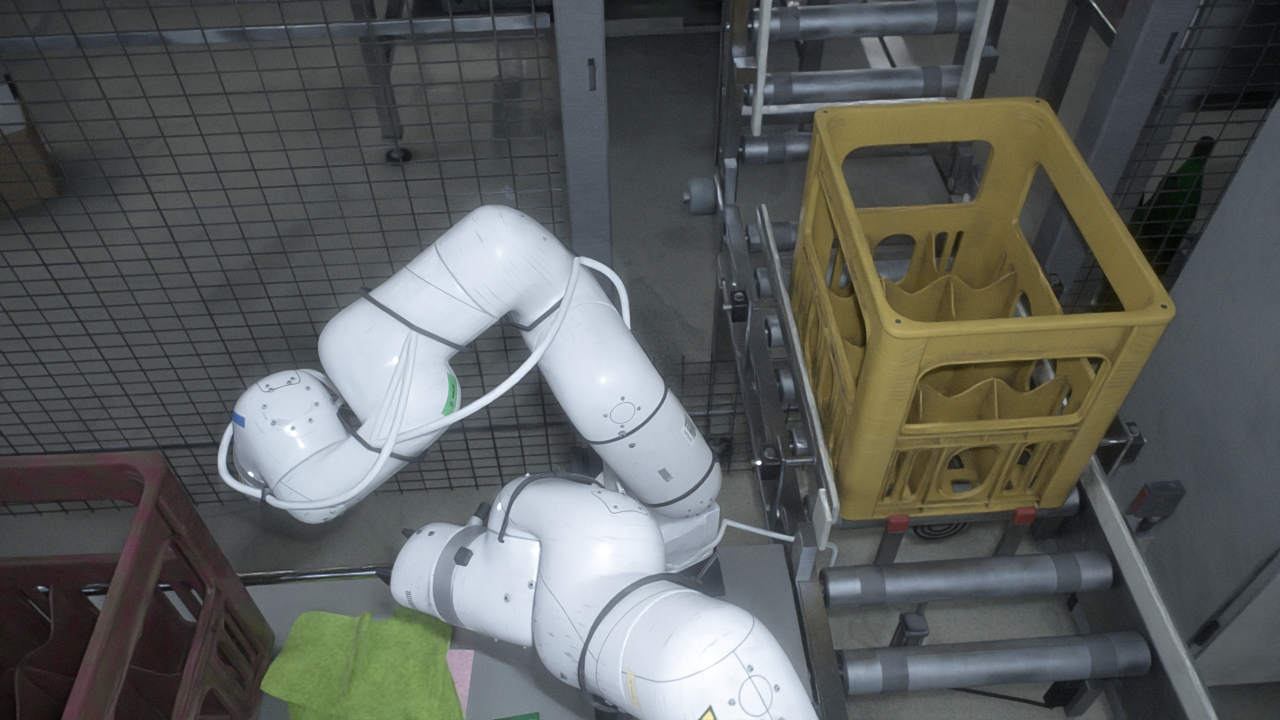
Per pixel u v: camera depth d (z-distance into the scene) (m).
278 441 0.739
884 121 1.231
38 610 1.073
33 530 1.989
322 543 1.959
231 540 1.967
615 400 0.737
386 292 0.739
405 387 0.707
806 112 1.635
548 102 3.015
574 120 1.256
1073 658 1.103
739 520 1.983
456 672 1.101
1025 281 1.292
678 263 2.509
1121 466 1.713
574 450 1.262
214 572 0.963
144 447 1.749
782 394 1.393
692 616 0.512
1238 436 1.393
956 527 1.452
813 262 1.276
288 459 0.742
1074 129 2.883
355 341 0.734
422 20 1.172
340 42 3.274
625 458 0.792
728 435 2.020
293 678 1.090
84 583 1.021
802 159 1.630
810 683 1.136
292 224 2.635
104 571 1.004
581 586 0.592
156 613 1.049
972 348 0.997
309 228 2.622
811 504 1.245
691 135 2.888
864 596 1.170
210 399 2.220
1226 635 1.474
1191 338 1.490
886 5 1.469
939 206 1.351
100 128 2.952
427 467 2.083
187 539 0.909
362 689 1.075
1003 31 3.266
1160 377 1.579
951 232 1.380
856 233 1.057
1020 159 1.272
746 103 1.556
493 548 0.693
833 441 1.251
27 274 2.513
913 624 1.402
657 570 0.615
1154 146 1.426
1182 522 1.540
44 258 2.554
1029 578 1.176
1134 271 1.030
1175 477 1.553
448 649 1.122
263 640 1.086
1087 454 1.137
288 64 3.184
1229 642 1.494
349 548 1.951
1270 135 1.293
